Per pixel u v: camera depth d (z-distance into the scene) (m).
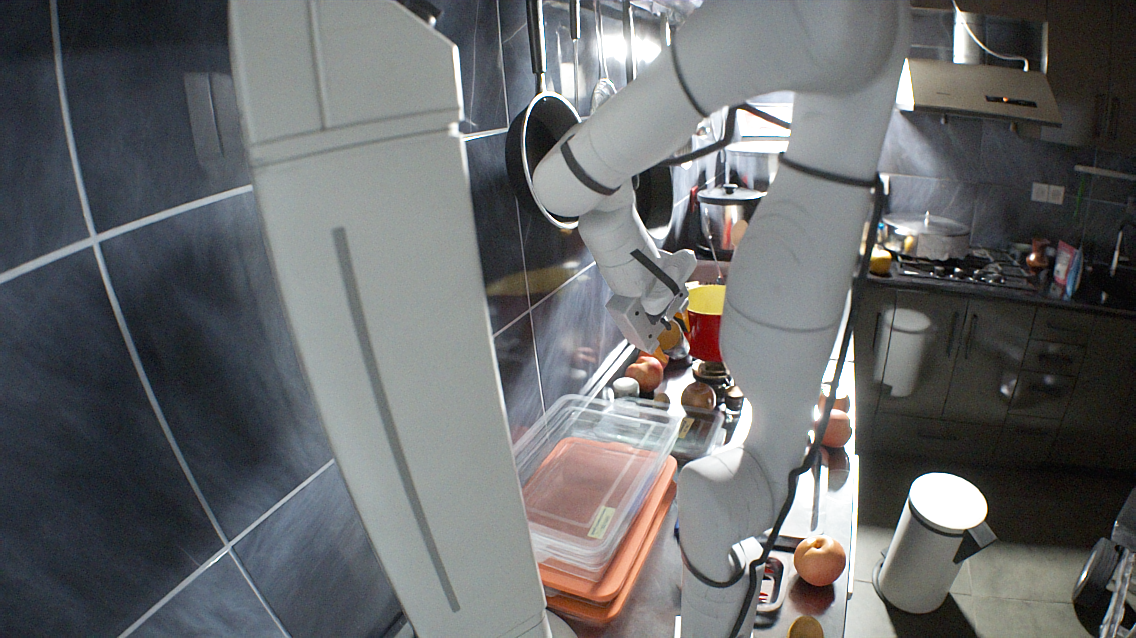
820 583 0.689
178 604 0.351
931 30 1.879
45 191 0.236
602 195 0.494
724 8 0.261
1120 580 1.090
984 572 1.553
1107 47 1.343
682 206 1.733
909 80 1.684
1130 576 1.094
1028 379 1.787
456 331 0.368
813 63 0.238
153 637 0.322
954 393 1.952
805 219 0.326
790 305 0.335
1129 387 1.587
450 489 0.402
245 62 0.226
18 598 0.213
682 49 0.304
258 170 0.259
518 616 0.498
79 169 0.258
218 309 0.393
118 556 0.301
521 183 0.661
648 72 0.350
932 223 2.000
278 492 0.466
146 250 0.322
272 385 0.456
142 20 0.274
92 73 0.249
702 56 0.291
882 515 1.913
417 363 0.354
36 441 0.243
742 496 0.459
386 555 0.383
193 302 0.369
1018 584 1.465
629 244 0.586
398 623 0.632
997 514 1.792
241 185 0.398
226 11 0.341
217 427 0.399
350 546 0.563
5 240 0.213
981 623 1.369
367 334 0.323
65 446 0.265
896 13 0.237
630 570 0.773
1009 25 1.697
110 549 0.295
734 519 0.453
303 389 0.493
